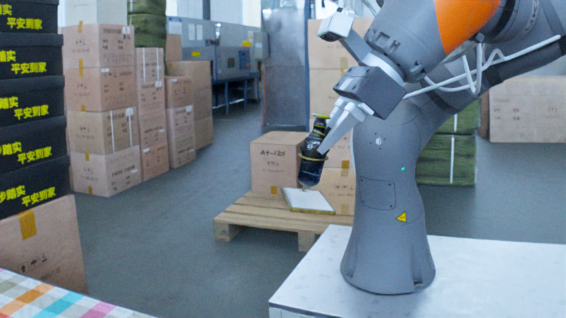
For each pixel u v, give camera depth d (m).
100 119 3.123
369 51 0.517
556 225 2.453
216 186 3.515
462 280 0.905
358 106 0.482
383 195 0.879
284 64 6.348
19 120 0.956
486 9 0.496
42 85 1.026
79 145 3.210
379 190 0.878
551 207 2.759
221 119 7.156
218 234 2.459
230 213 2.546
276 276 2.037
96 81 3.104
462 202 2.996
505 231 2.440
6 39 0.915
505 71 0.796
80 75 3.148
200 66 4.965
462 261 0.996
